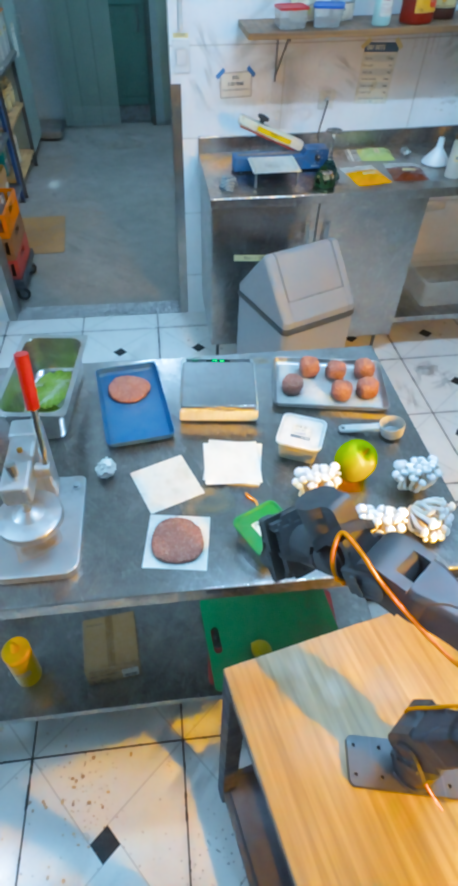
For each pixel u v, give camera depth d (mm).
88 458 1274
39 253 3864
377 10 2179
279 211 2381
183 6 2308
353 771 850
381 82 2575
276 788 843
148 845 1485
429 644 1000
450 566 1071
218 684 1509
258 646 1530
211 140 2652
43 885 1432
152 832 1504
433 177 2445
